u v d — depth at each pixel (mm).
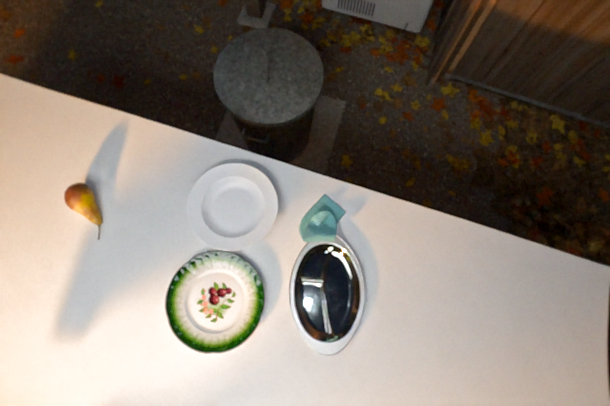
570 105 1917
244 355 821
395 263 887
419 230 911
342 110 1954
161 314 839
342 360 825
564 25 1495
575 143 1957
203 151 950
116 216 897
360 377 816
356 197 929
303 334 821
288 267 877
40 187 911
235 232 884
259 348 826
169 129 964
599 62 1608
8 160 928
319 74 1404
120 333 824
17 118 962
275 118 1348
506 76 1881
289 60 1398
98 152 941
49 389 787
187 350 820
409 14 1958
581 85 1744
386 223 913
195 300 842
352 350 831
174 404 788
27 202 899
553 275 890
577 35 1522
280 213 912
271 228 901
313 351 828
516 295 874
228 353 821
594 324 860
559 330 854
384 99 1991
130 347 817
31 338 813
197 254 879
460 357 833
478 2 1426
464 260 894
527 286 881
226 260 860
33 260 861
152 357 813
